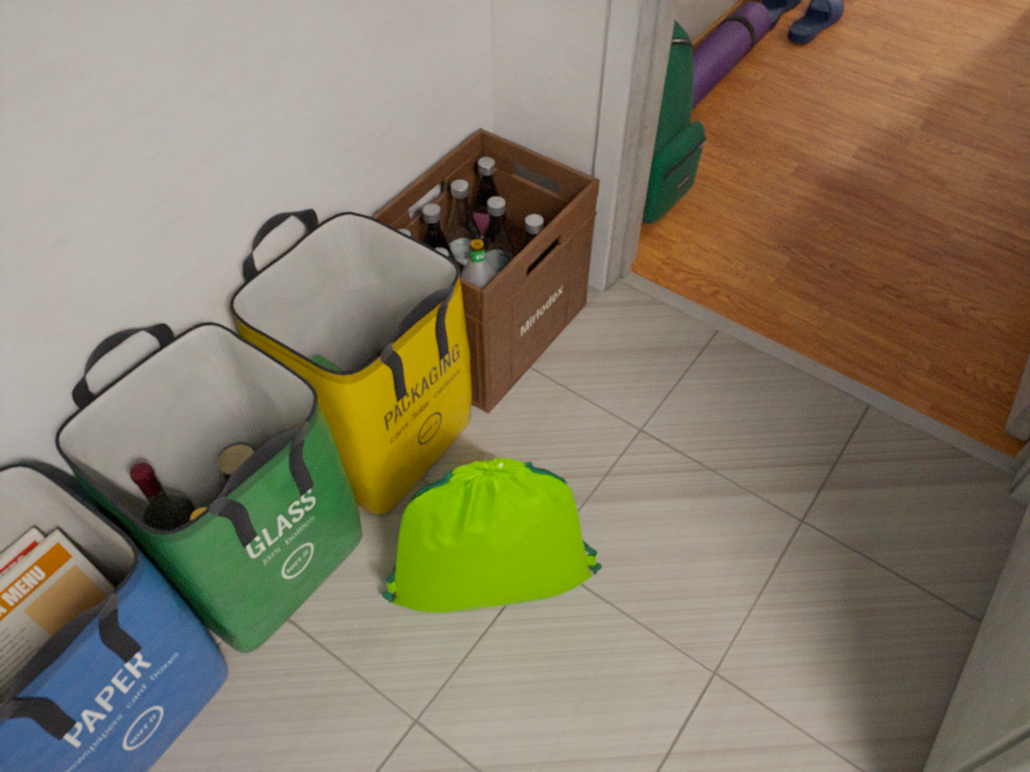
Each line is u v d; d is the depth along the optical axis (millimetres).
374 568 1432
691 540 1471
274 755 1245
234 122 1168
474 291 1381
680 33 1754
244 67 1137
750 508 1511
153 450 1295
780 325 1786
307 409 1245
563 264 1601
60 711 969
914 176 2100
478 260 1394
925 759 1252
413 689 1307
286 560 1261
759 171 2106
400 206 1528
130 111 1027
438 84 1510
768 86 2338
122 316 1167
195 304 1271
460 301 1338
